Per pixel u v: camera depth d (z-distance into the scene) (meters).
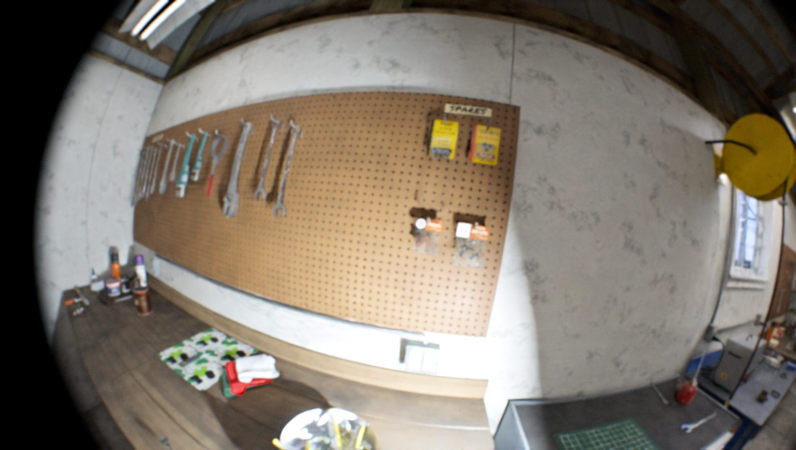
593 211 0.680
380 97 0.625
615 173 0.670
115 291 0.395
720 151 0.649
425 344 0.687
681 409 0.476
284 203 0.649
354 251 0.662
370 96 0.624
